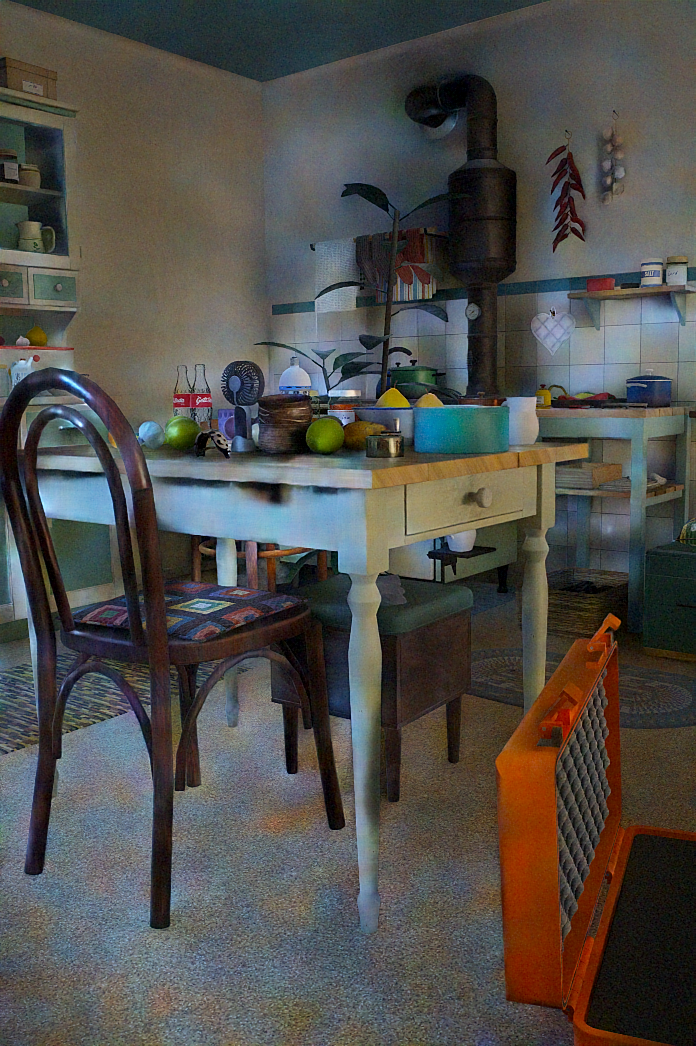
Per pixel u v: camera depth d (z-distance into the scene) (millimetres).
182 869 1748
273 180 4799
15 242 3773
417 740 2378
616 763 1530
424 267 2424
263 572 4327
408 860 1769
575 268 3866
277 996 1371
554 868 1029
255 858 1786
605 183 3703
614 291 3603
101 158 4071
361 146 4443
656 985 1132
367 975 1418
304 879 1706
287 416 1671
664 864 1423
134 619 1533
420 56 4189
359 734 1477
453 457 1546
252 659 3127
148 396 4370
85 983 1407
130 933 1539
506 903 1056
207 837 1874
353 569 1436
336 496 1454
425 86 3910
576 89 3769
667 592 2993
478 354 3894
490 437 1632
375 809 1499
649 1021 1066
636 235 3694
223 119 4595
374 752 1482
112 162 4116
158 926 1517
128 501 1765
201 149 4502
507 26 3917
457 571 3704
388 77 4305
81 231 4022
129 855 1804
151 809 2005
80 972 1434
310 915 1587
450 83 3824
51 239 3732
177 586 1884
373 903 1520
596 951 1193
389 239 3995
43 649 1667
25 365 3364
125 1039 1281
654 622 3031
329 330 4680
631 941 1225
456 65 4085
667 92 3552
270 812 1983
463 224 3776
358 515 1418
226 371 1756
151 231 4310
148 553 1457
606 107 3704
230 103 4622
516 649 3174
